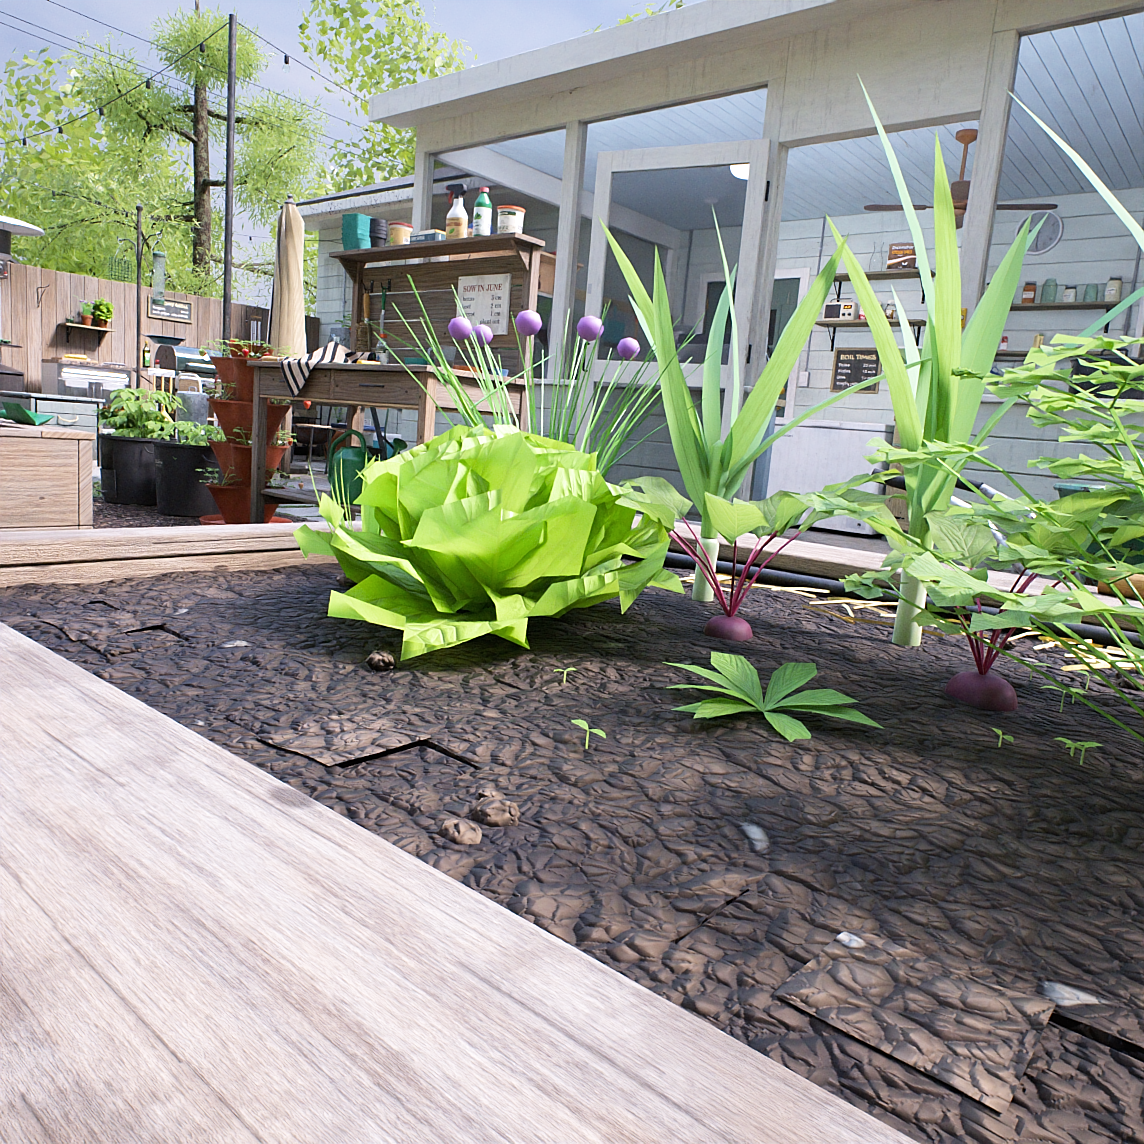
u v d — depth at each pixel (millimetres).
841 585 893
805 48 3954
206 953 179
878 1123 149
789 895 295
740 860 315
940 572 288
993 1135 192
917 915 292
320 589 742
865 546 5905
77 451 2364
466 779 364
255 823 237
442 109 5302
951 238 563
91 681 341
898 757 429
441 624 570
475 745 400
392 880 213
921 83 3646
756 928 270
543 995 175
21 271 8808
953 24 3552
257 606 643
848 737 451
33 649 377
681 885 296
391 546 636
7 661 357
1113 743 485
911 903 299
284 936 187
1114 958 274
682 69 4366
